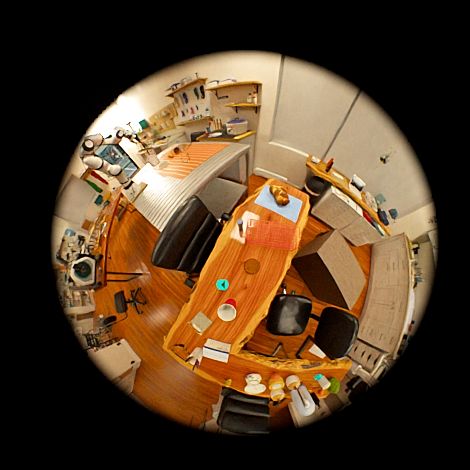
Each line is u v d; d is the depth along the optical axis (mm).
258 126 891
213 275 546
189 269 617
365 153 436
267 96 433
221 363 363
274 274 543
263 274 545
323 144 739
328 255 687
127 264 1287
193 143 918
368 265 1204
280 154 1201
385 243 905
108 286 1087
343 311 417
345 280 612
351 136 408
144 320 983
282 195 640
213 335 433
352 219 970
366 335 543
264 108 603
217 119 828
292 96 357
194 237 586
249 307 490
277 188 674
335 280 621
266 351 917
